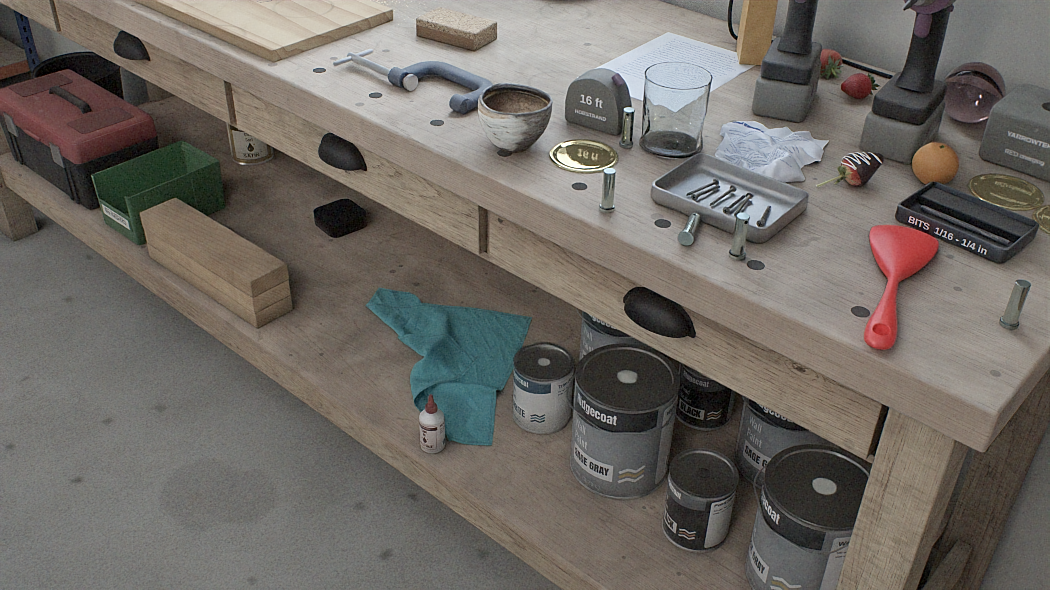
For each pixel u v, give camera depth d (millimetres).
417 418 1838
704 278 1064
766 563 1493
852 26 1545
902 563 1106
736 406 1884
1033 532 1707
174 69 1754
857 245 1118
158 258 2209
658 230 1133
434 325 2053
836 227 1147
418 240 2319
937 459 1018
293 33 1526
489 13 1666
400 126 1327
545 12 1675
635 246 1111
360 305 2112
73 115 2391
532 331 2054
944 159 1197
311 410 2212
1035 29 1373
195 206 2344
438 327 2038
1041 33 1370
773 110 1362
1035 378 982
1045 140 1223
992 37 1415
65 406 2204
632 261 1124
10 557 1871
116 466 2063
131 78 3232
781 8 1612
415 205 1449
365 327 2052
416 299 2124
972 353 967
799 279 1061
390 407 1860
